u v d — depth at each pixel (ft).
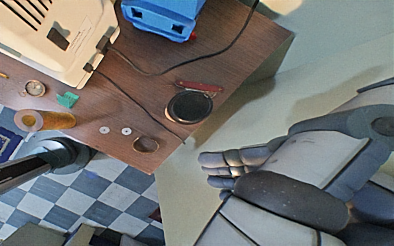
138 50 0.878
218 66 0.872
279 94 1.008
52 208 4.220
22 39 0.439
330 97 0.679
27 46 0.469
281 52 1.017
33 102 1.006
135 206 4.008
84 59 0.739
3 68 0.959
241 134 1.037
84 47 0.683
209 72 0.883
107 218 4.180
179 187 1.214
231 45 0.818
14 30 0.405
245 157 0.228
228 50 0.847
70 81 0.776
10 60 0.943
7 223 4.489
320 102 0.703
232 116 1.346
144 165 1.074
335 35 0.769
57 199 4.124
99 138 1.042
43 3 0.413
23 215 4.362
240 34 0.784
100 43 0.732
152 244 4.320
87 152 3.515
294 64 1.060
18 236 3.909
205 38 0.839
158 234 4.208
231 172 0.287
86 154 3.530
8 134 3.679
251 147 0.231
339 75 0.724
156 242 4.290
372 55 0.657
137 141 1.029
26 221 4.416
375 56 0.643
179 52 0.866
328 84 0.739
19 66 0.949
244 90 1.547
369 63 0.642
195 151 1.459
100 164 3.743
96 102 0.977
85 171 3.826
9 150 3.798
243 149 0.237
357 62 0.694
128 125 1.003
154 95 0.940
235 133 1.107
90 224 4.280
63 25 0.513
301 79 0.933
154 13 0.646
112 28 0.745
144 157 1.057
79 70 0.770
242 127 1.088
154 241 4.285
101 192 3.963
